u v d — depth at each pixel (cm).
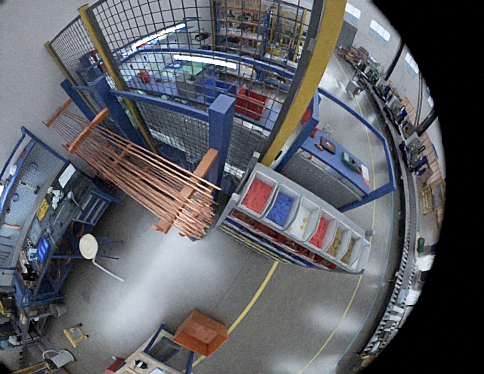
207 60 82.2
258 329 122.4
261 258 164.7
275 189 58.5
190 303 153.9
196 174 60.3
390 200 128.3
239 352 109.2
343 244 40.0
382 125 202.7
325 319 97.2
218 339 113.9
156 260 182.5
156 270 177.0
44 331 119.8
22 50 45.4
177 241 189.7
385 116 186.3
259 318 130.0
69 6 48.3
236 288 154.4
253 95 76.4
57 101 119.0
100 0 25.3
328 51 16.2
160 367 64.5
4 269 88.6
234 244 178.0
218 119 46.6
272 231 75.0
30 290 94.8
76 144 82.5
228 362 102.6
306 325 104.5
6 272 94.4
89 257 139.3
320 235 46.8
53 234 128.4
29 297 87.9
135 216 210.8
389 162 29.9
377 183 154.9
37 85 86.2
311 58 21.5
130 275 177.0
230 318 137.6
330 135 218.2
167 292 163.3
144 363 65.5
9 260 101.0
